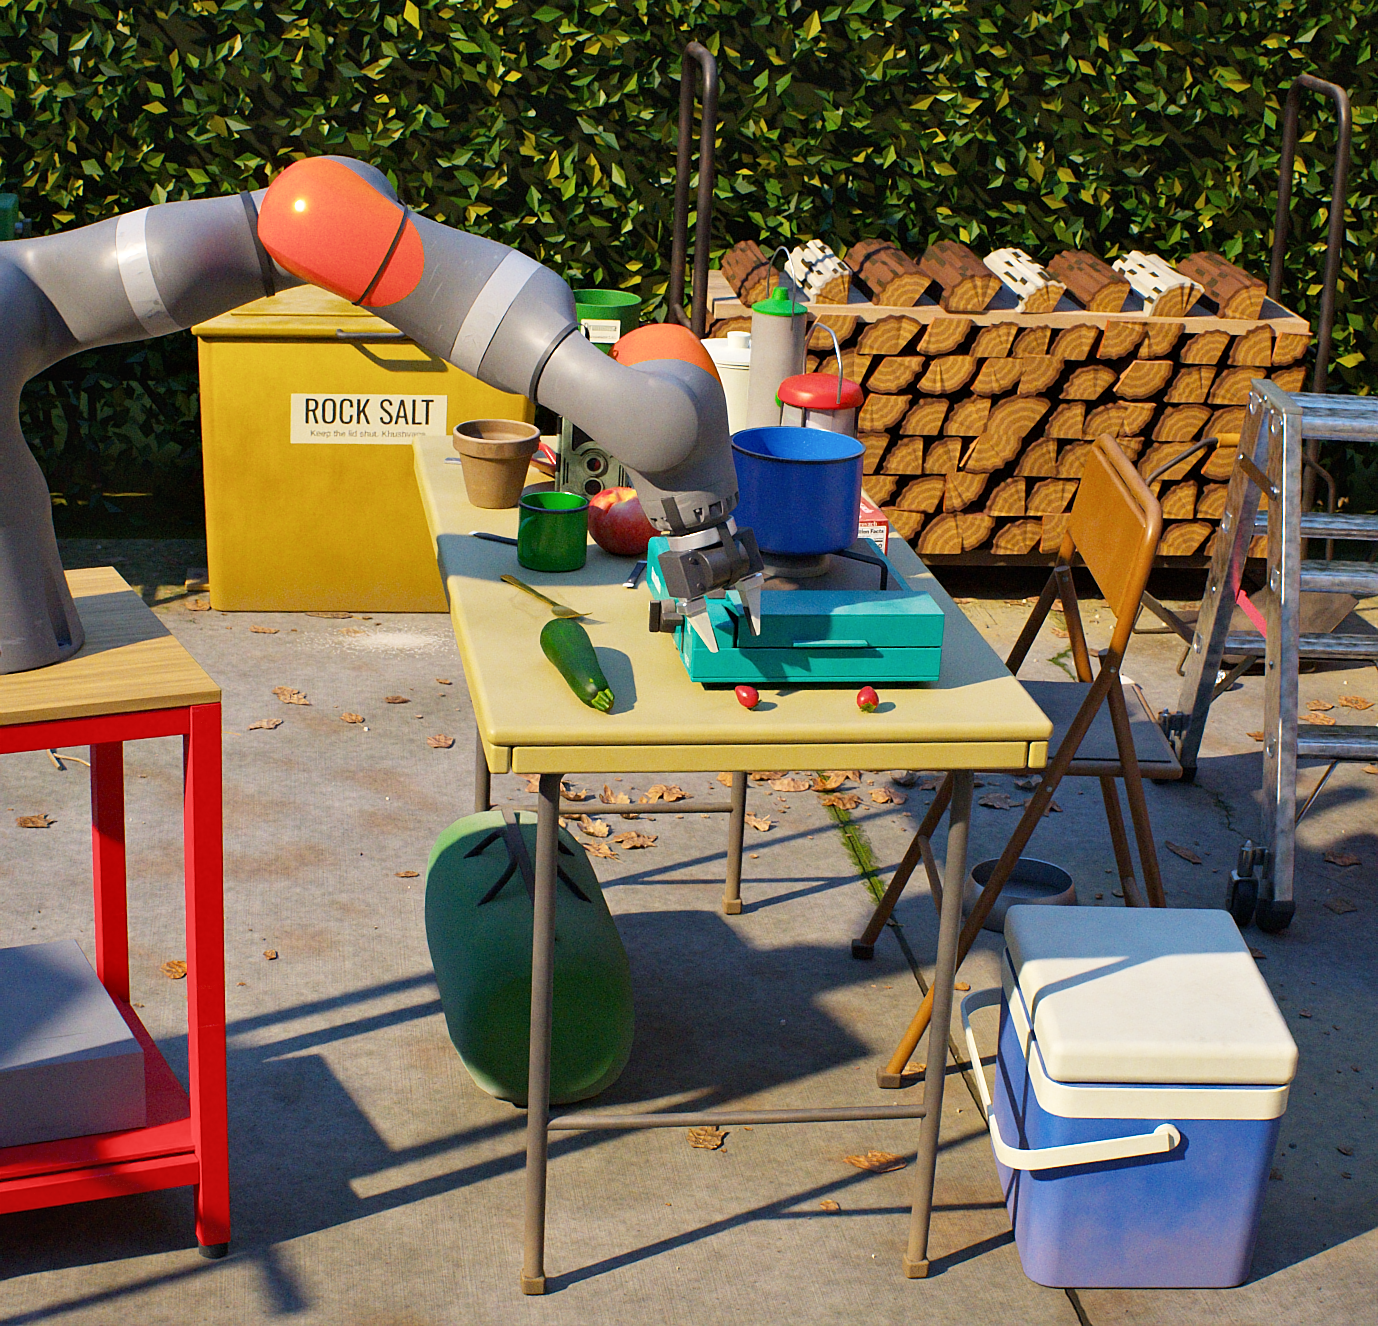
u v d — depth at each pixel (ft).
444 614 17.911
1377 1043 12.532
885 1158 11.324
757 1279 10.381
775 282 17.604
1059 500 18.348
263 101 18.788
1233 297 18.082
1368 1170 11.362
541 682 9.660
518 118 18.685
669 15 18.701
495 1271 10.337
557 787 9.544
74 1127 10.107
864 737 9.426
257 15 18.588
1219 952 10.835
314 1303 10.036
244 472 17.388
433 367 17.299
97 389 21.394
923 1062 12.194
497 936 11.476
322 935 13.142
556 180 18.925
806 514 9.958
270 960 12.843
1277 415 13.724
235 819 14.450
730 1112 10.097
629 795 15.075
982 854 14.521
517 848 12.268
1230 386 18.226
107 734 9.443
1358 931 13.756
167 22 18.518
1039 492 18.312
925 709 9.593
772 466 9.919
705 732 9.330
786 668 9.652
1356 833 15.034
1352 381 20.508
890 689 9.775
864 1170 11.235
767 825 14.697
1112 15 19.030
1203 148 19.770
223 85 18.714
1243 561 14.646
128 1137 10.163
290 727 15.796
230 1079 11.688
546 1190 10.951
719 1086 11.888
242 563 17.607
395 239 8.993
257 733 15.676
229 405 17.215
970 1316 10.184
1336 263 18.069
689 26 19.009
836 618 9.621
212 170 18.696
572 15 18.572
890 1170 11.243
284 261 9.069
